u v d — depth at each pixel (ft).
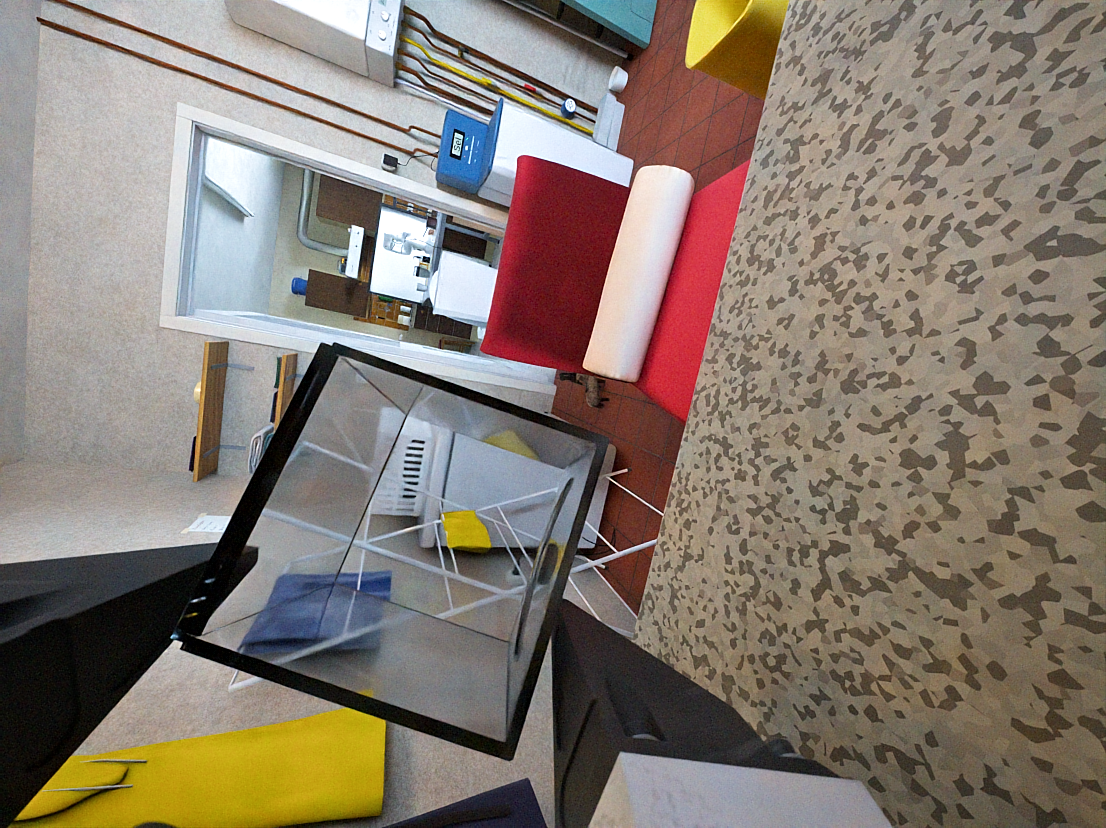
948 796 0.351
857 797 0.205
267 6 5.531
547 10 7.483
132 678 0.268
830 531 0.475
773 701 0.510
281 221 16.292
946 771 0.355
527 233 3.709
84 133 5.678
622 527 5.935
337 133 6.727
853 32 0.532
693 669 0.635
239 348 6.825
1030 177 0.357
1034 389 0.338
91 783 2.145
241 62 6.127
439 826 2.321
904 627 0.398
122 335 6.254
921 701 0.378
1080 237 0.325
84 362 6.155
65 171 5.684
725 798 0.189
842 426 0.479
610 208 3.725
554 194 3.655
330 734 2.705
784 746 0.237
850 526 0.456
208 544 0.351
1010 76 0.378
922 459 0.404
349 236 17.228
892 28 0.485
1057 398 0.326
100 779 2.174
